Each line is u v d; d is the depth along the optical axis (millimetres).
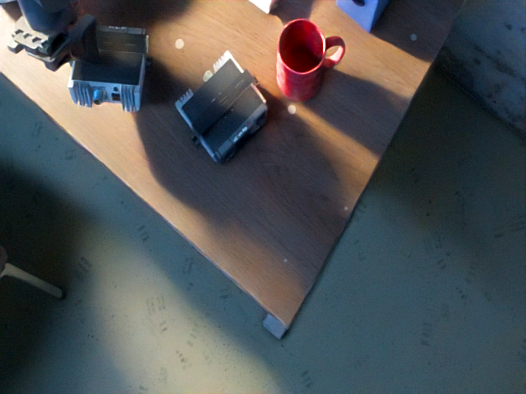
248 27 1215
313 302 1843
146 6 1222
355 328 1829
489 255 1876
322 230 1136
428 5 1228
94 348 1810
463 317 1838
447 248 1879
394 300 1846
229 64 1151
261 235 1133
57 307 1832
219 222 1137
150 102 1182
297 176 1156
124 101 1124
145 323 1826
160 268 1859
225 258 1124
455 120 1961
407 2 1229
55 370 1796
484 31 1722
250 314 1834
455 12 1226
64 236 1875
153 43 1207
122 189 1906
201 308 1836
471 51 1821
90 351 1808
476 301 1848
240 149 1165
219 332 1823
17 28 1017
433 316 1838
